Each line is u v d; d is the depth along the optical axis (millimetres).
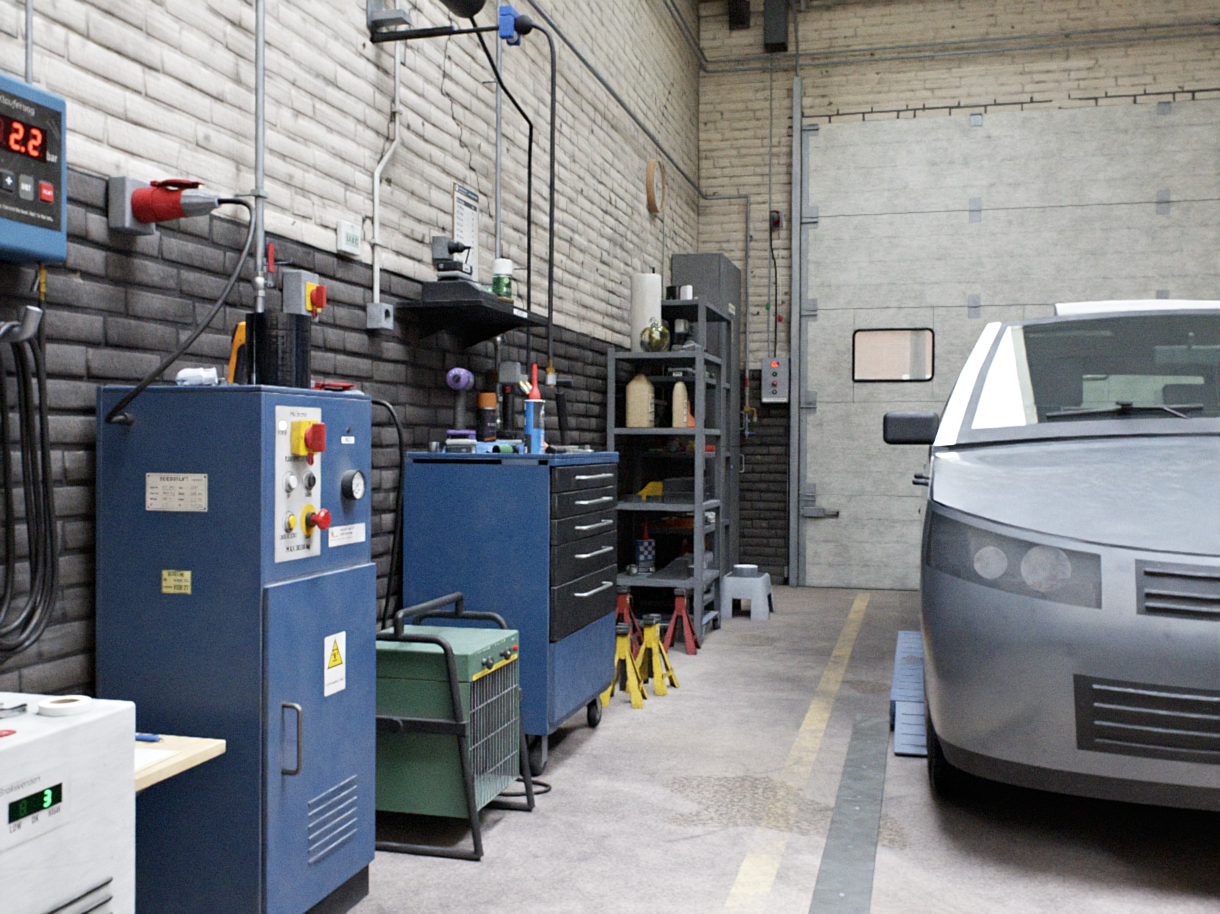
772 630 5908
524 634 3261
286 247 2805
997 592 2546
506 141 4285
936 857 2682
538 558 3249
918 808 3042
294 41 2836
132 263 2261
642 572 5762
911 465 7506
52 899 1340
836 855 2680
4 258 1910
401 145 3423
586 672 3567
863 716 4044
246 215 2639
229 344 2578
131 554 2100
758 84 7810
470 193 3926
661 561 6910
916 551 7502
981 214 7385
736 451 7596
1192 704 2358
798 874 2571
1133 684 2395
